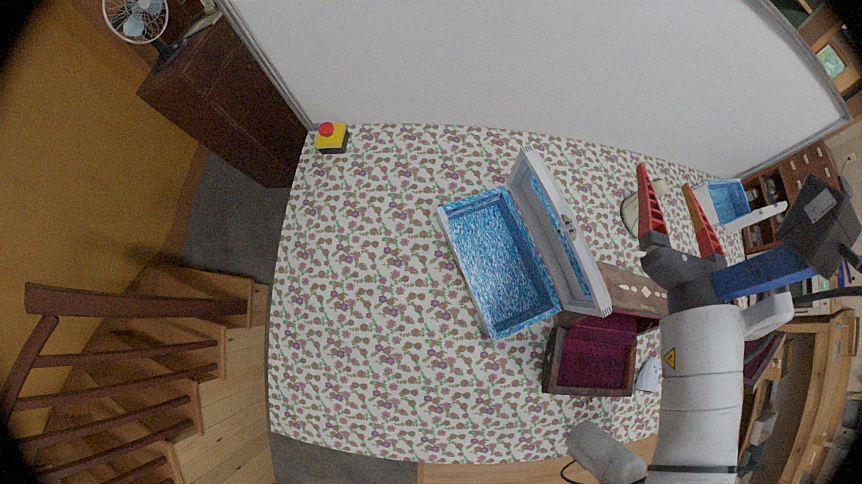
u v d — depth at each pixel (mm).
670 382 125
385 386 499
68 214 510
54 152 360
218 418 788
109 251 803
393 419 481
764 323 83
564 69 398
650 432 435
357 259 562
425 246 566
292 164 1310
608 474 276
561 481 1031
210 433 707
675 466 79
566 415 469
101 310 361
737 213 550
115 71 569
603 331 464
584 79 411
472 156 613
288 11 285
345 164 616
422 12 314
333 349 518
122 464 319
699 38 212
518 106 534
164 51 446
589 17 270
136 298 504
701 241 183
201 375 817
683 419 98
